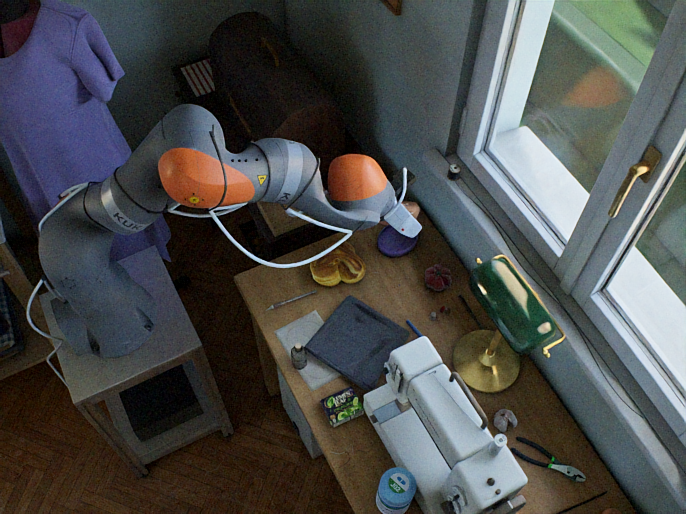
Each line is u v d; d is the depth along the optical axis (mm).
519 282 1427
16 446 2306
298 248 1971
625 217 1174
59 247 1397
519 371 1667
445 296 1791
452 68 1502
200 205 1251
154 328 1776
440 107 1631
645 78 990
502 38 1307
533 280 1506
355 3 1821
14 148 1639
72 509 2184
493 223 1597
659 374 1273
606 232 1243
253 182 1276
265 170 1287
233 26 1958
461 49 1434
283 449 2316
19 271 1896
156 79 2343
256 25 1956
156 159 1294
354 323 1723
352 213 1423
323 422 1597
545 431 1577
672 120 973
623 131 1089
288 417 2382
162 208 1365
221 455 2302
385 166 2109
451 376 1318
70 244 1400
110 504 2198
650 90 990
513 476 1228
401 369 1358
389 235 1887
